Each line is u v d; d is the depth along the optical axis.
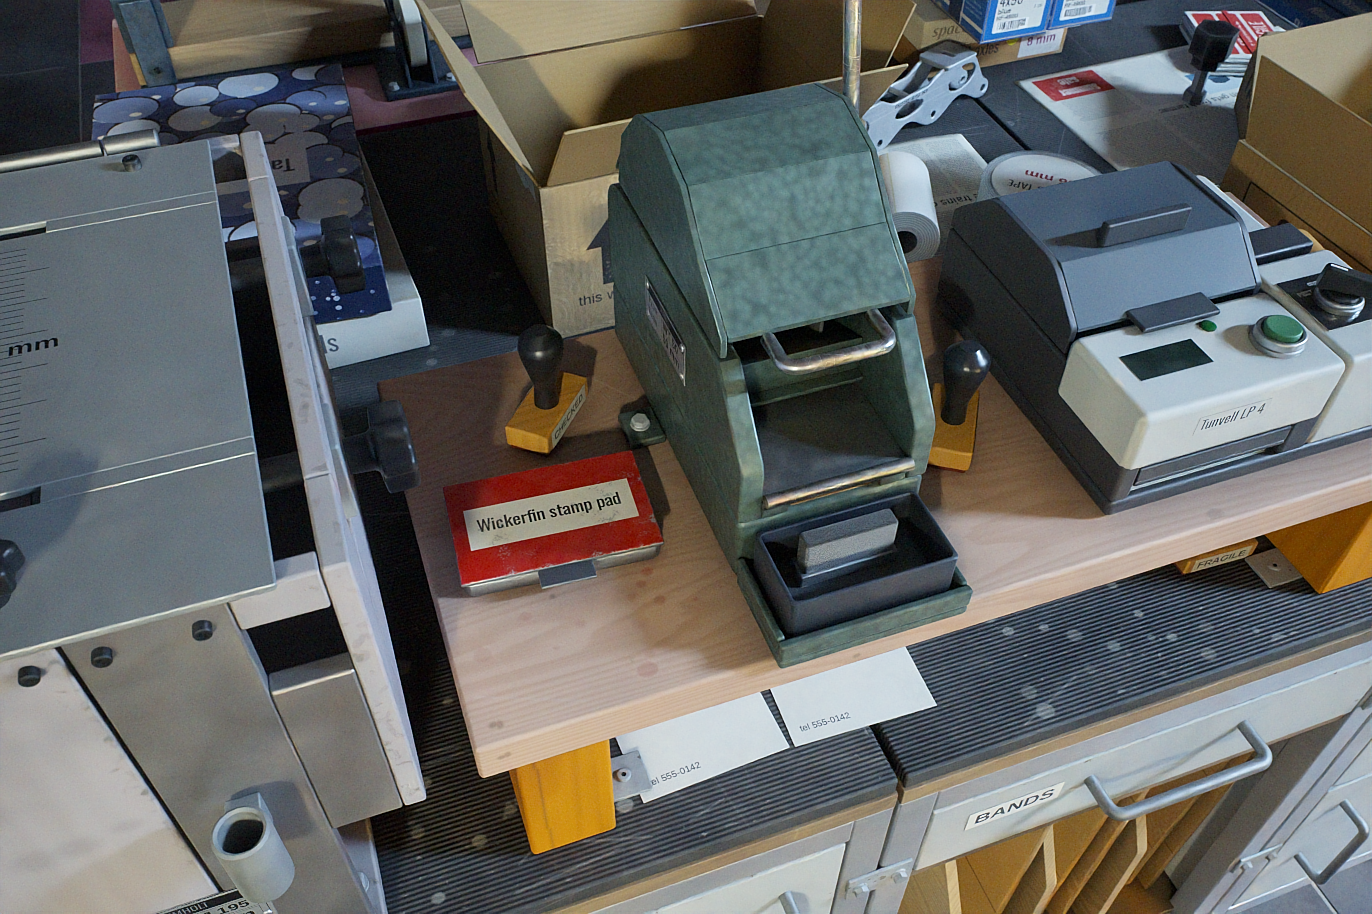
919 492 0.726
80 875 0.538
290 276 0.582
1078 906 1.317
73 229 0.595
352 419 0.994
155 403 0.508
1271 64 0.988
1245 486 0.733
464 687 0.626
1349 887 1.527
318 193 1.041
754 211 0.606
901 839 0.836
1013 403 0.782
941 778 0.786
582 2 1.118
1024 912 1.206
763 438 0.663
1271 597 0.873
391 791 0.579
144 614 0.431
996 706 0.806
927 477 0.735
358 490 0.938
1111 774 0.894
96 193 0.617
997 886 1.201
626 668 0.635
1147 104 1.367
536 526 0.683
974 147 1.300
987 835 0.892
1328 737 1.030
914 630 0.671
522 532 0.679
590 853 0.731
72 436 0.493
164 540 0.455
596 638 0.649
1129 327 0.702
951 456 0.726
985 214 0.753
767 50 1.172
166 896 0.575
